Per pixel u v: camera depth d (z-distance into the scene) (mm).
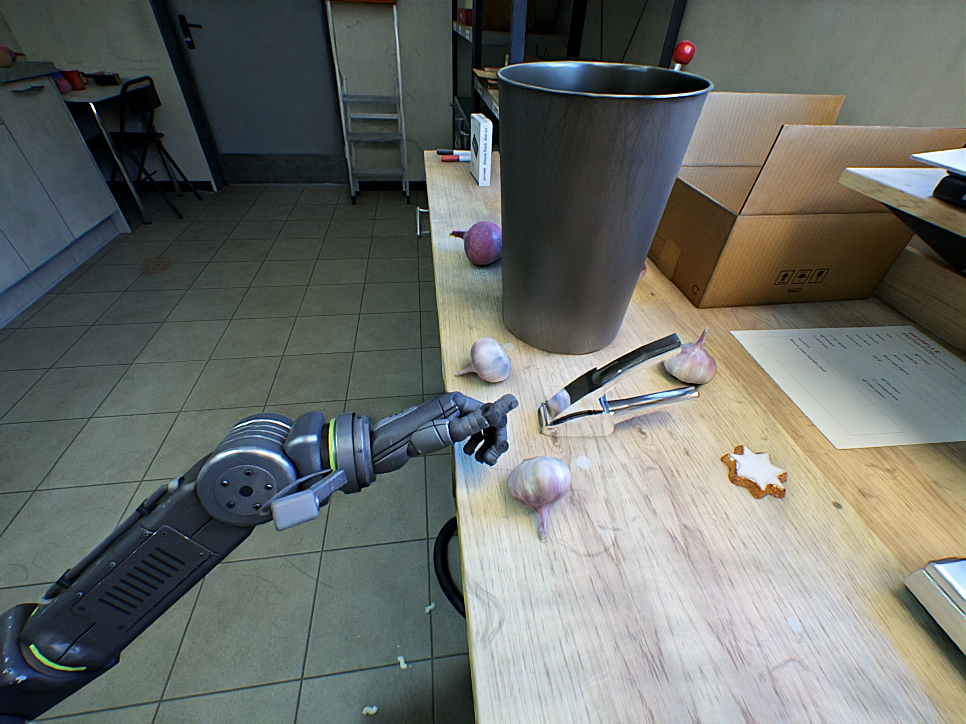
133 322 1984
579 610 317
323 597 1117
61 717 912
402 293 2287
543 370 525
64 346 1833
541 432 448
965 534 380
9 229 1906
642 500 391
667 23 1271
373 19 2791
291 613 1085
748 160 739
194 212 2982
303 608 1095
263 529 1250
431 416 341
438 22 2849
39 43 2635
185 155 3129
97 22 2612
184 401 1621
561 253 437
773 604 327
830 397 510
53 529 1222
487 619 310
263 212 3037
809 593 334
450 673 1003
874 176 474
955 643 298
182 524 309
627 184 385
